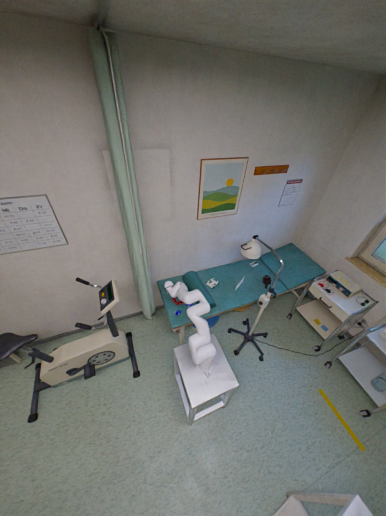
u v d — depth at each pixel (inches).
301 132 72.63
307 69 59.90
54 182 53.53
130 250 67.77
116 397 76.12
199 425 71.64
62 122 46.73
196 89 52.57
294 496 56.36
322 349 96.33
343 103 71.72
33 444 65.03
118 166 44.54
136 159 57.59
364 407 79.45
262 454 67.11
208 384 59.02
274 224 99.60
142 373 82.94
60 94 43.79
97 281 79.90
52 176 52.53
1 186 49.84
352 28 26.72
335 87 66.80
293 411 76.78
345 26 26.21
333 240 99.50
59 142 48.78
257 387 82.08
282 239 110.35
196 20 29.59
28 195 53.15
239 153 68.57
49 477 60.02
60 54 40.31
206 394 57.09
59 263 68.78
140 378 81.51
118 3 25.66
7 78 39.67
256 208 87.98
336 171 91.63
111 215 65.14
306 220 107.74
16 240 58.52
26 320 78.65
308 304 104.09
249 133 65.48
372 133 76.65
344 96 70.13
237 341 96.31
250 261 104.64
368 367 81.82
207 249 92.52
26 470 60.73
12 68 39.14
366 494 61.99
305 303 105.52
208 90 53.72
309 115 69.60
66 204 58.01
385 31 26.67
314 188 94.16
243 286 91.13
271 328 102.87
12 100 41.71
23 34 37.18
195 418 68.80
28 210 54.89
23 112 43.37
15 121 43.76
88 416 71.32
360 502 36.84
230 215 84.76
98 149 52.65
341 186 90.92
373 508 59.97
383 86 71.09
